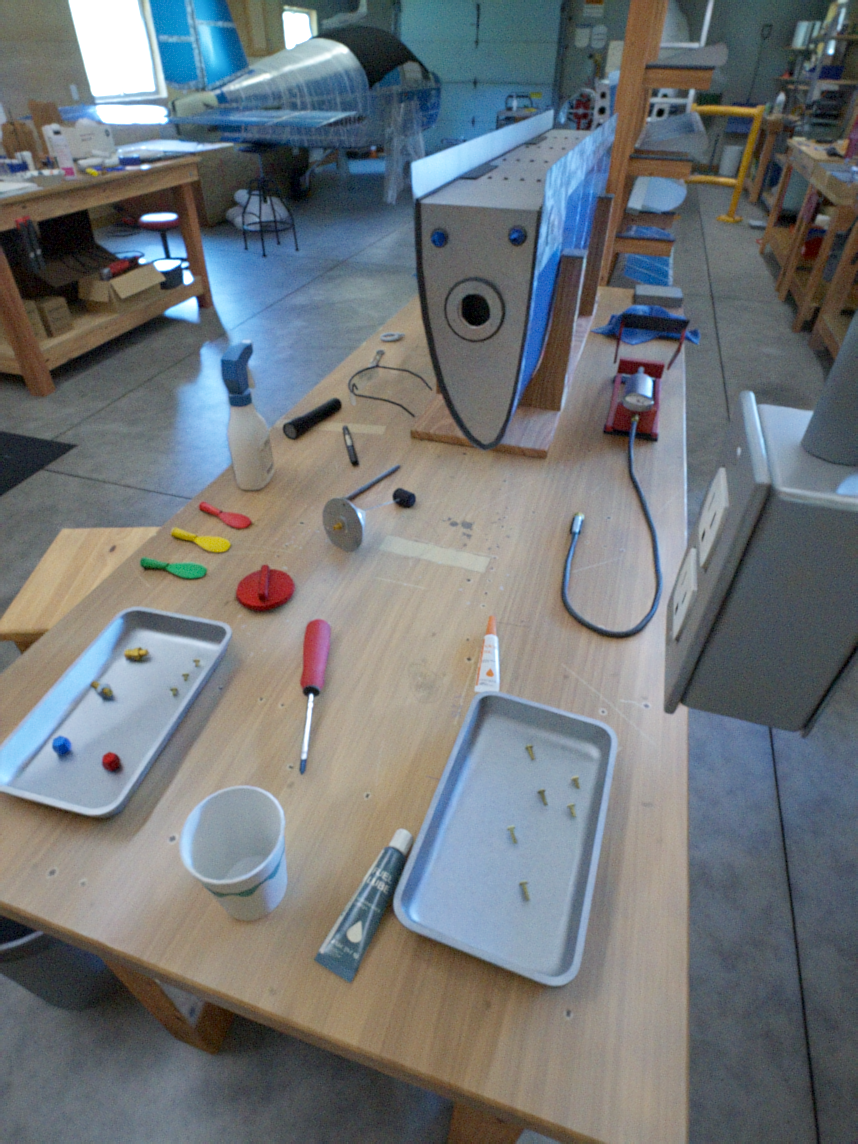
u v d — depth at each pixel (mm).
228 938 495
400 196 7979
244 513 952
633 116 2452
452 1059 436
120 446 2864
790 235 5476
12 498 2527
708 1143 1034
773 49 9082
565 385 1177
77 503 2502
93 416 3099
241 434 939
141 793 592
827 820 1485
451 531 921
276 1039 1145
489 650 721
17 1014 1167
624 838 562
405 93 6663
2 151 3418
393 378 1350
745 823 1479
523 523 938
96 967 1096
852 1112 1064
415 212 819
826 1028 1161
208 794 592
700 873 1388
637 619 781
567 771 612
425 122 7487
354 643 745
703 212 7395
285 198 7819
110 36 6196
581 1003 463
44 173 3074
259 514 950
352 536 864
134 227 6434
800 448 208
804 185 6274
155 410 3154
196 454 2812
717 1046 1140
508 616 783
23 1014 1167
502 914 509
